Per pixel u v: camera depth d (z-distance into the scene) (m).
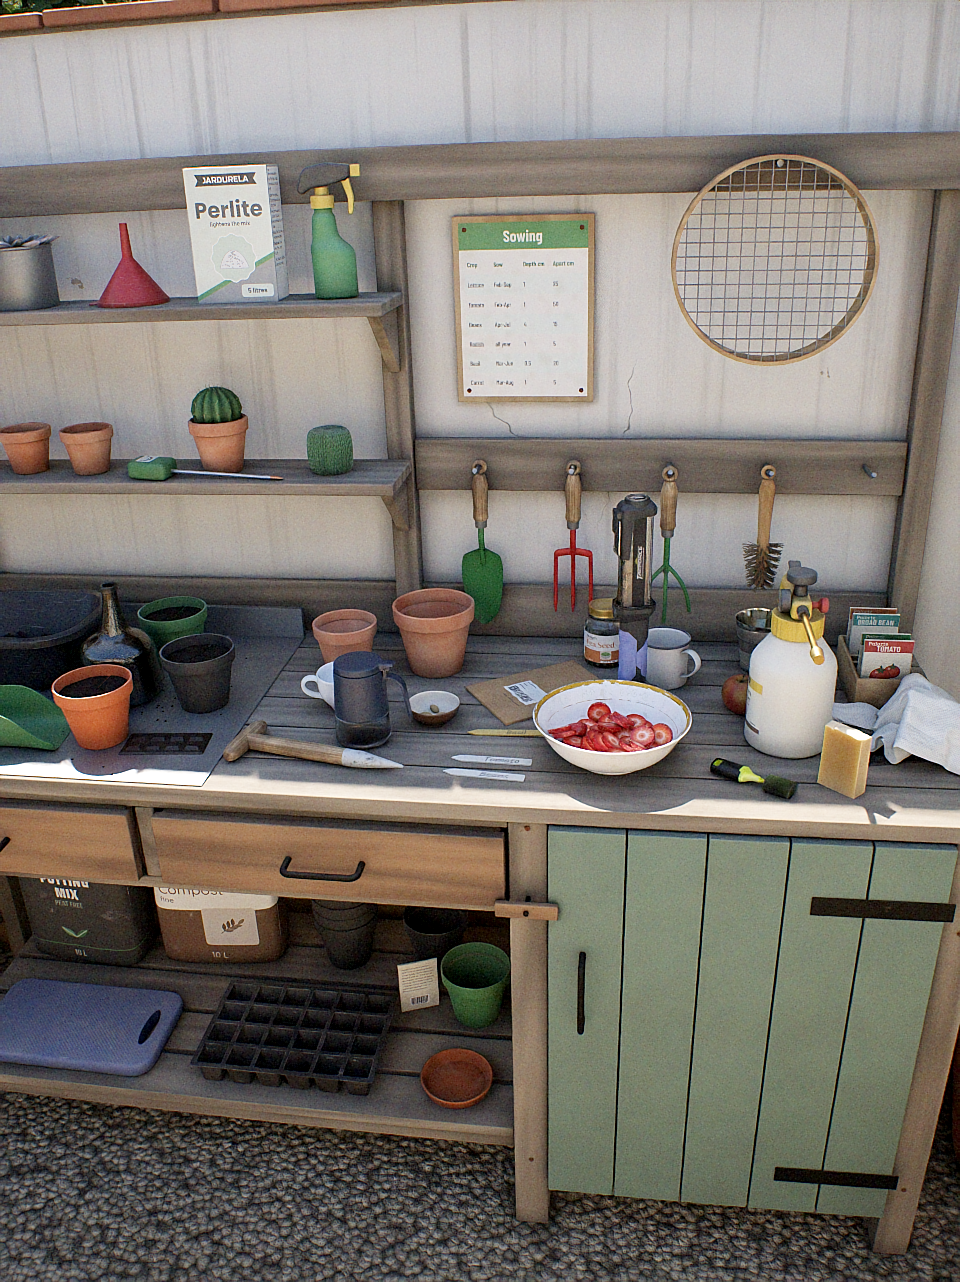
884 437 1.778
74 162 1.715
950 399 1.737
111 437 1.979
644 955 1.532
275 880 1.576
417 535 1.924
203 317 1.647
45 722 1.719
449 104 1.665
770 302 1.718
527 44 1.614
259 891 1.616
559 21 1.595
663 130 1.637
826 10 1.537
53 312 1.679
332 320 1.832
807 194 1.644
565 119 1.650
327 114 1.696
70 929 2.152
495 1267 1.756
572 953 1.549
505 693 1.774
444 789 1.518
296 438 1.928
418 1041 1.964
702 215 1.679
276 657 1.938
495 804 1.478
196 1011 2.063
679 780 1.519
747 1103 1.621
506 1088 1.856
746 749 1.590
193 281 1.838
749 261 1.697
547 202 1.705
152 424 1.957
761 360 1.628
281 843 1.546
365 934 2.102
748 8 1.551
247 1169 1.949
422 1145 1.989
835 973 1.498
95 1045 1.936
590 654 1.856
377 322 1.655
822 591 1.881
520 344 1.789
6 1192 1.909
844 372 1.745
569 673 1.835
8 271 1.689
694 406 1.804
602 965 1.550
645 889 1.485
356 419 1.898
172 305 1.684
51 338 1.916
